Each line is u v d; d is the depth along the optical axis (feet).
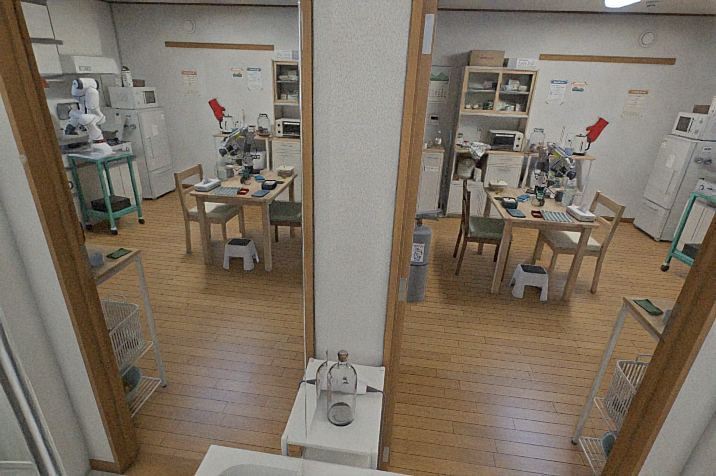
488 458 5.982
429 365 7.854
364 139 3.235
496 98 14.320
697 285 3.499
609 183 15.900
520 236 14.494
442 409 6.829
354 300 3.873
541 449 6.163
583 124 15.171
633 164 15.493
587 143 15.420
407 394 7.119
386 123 3.160
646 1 11.677
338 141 3.271
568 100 14.913
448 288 10.737
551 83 14.761
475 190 15.388
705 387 3.717
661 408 3.863
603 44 14.049
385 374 4.149
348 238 3.613
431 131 16.053
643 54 14.002
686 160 13.275
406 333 8.798
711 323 3.420
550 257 12.872
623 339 8.898
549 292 10.742
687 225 13.383
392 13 2.847
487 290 10.716
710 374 3.655
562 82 14.697
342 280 3.801
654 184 14.743
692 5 11.985
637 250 13.687
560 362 8.086
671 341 3.759
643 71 14.207
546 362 8.070
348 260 3.705
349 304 3.900
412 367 7.782
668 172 14.027
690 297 3.569
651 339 8.933
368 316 3.926
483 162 15.554
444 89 15.346
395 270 3.641
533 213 9.954
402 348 8.312
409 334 8.768
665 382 3.840
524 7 13.446
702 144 13.015
